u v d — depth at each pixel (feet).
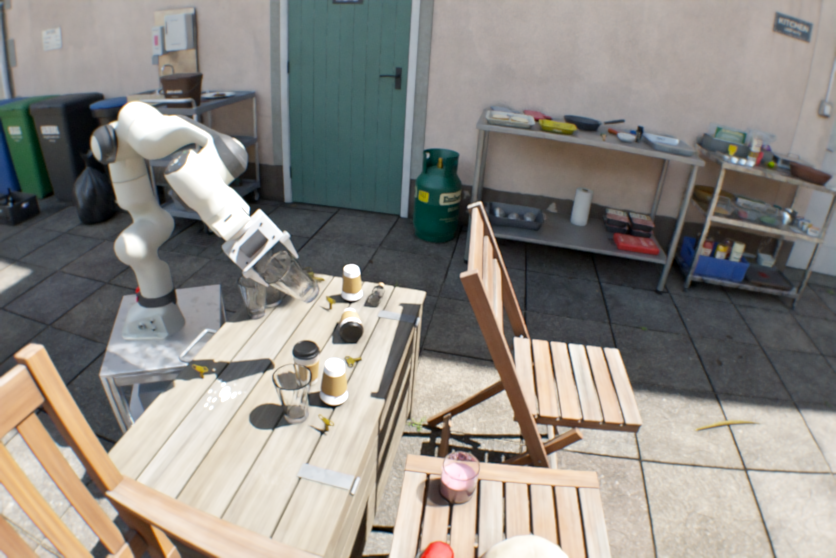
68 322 6.873
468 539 2.885
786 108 8.248
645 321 7.996
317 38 9.964
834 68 7.451
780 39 7.641
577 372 4.377
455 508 3.106
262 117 11.132
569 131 8.023
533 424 3.724
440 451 5.023
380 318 4.571
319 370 3.845
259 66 10.529
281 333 4.251
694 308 8.472
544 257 10.046
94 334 6.683
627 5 8.251
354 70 10.157
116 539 2.260
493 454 5.321
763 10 7.485
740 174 9.192
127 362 4.311
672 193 9.808
